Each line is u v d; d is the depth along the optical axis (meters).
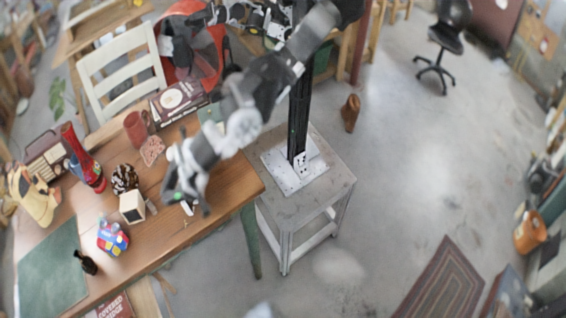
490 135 2.121
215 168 0.794
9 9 2.083
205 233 0.775
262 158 1.164
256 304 1.243
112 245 0.569
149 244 0.631
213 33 1.638
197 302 1.218
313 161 1.168
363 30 1.962
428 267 1.364
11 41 1.836
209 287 1.273
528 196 1.686
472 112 2.306
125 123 0.779
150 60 1.070
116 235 0.583
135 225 0.658
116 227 0.593
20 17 2.163
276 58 0.491
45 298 0.460
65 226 0.609
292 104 0.936
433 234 1.499
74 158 0.679
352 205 1.615
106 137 0.823
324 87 2.299
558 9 1.978
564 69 2.298
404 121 2.109
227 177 0.777
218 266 1.346
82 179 0.689
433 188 1.713
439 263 1.375
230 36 2.810
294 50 0.567
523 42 2.898
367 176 1.751
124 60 2.564
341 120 2.059
